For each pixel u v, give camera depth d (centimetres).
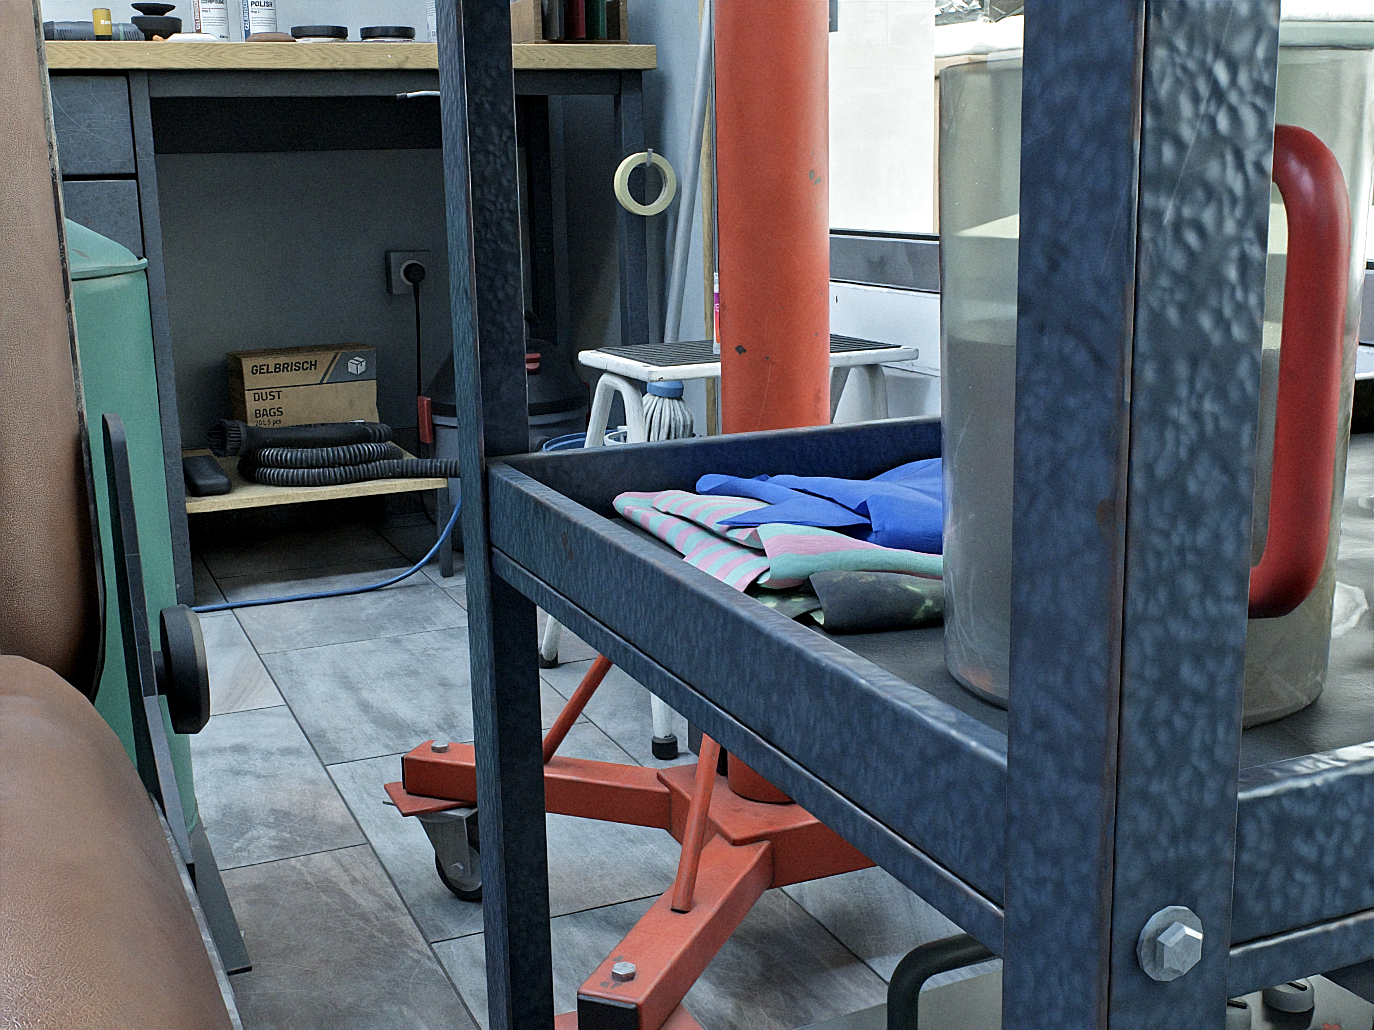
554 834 171.8
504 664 80.8
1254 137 31.5
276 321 315.5
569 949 146.6
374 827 174.7
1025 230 33.7
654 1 280.9
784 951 145.3
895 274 205.9
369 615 257.7
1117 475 31.8
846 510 68.0
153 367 126.3
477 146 75.4
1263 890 36.1
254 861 166.9
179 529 259.3
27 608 75.0
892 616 59.5
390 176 319.1
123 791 60.0
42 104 81.6
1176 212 31.1
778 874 134.1
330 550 302.4
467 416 75.9
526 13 276.1
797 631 48.0
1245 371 32.5
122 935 41.1
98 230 245.4
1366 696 51.6
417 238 323.5
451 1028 133.6
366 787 186.1
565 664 230.2
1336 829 36.6
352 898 157.8
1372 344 138.2
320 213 315.0
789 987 138.9
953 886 40.0
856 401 218.8
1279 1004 68.6
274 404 299.6
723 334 132.6
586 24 278.6
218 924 129.3
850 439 84.8
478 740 80.3
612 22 282.5
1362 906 37.5
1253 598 42.9
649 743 198.1
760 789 138.2
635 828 172.9
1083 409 32.5
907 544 63.6
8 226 76.2
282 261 313.9
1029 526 34.7
